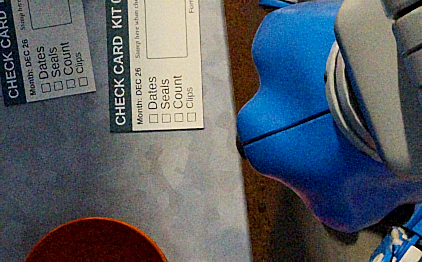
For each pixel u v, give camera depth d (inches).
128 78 33.58
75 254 32.82
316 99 14.84
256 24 62.75
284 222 62.13
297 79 15.25
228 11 62.88
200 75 33.46
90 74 33.64
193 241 33.30
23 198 33.63
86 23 33.79
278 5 52.61
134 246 32.45
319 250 61.95
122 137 33.56
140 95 33.53
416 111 12.29
